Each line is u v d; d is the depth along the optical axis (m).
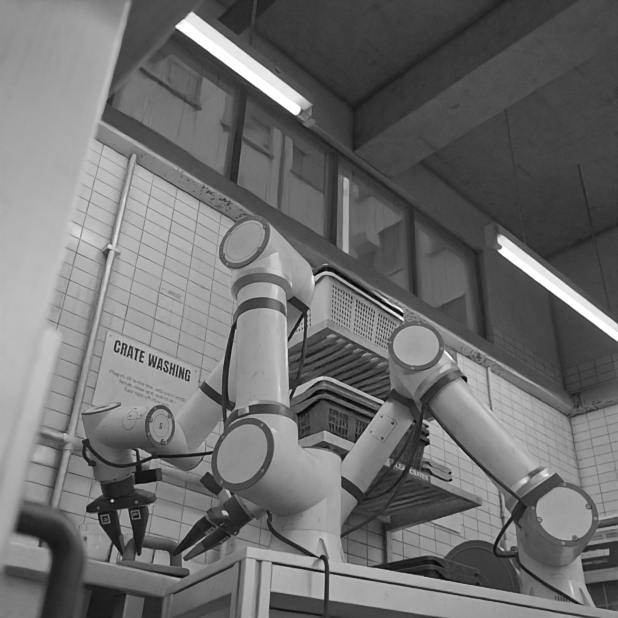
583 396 4.094
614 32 2.980
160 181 2.608
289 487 1.155
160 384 2.274
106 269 2.260
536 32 2.992
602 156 3.984
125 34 0.333
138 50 0.341
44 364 0.223
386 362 2.518
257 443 1.137
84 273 2.237
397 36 3.390
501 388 3.767
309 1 3.255
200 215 2.687
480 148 3.968
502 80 3.202
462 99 3.299
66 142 0.242
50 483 1.921
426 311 3.392
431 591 1.120
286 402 1.229
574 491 1.344
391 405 1.655
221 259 1.398
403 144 3.546
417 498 2.530
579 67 3.498
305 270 1.455
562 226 4.495
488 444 1.428
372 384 2.650
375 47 3.445
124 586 1.294
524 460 1.403
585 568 3.355
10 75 0.237
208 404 1.471
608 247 4.456
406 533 2.831
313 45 3.449
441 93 3.277
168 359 2.332
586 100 3.664
